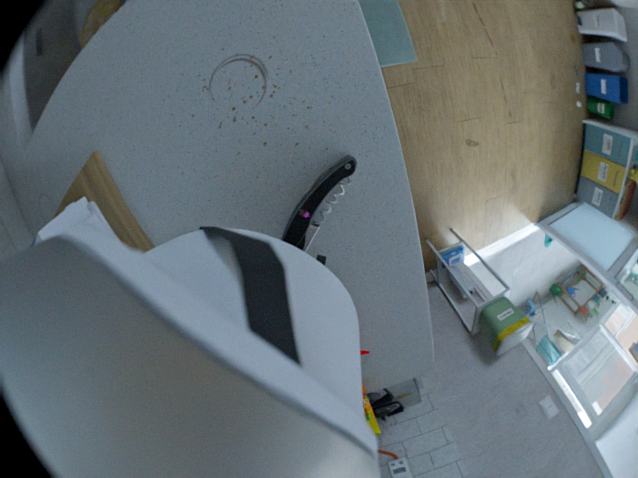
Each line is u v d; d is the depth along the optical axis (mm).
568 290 2477
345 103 153
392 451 706
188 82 109
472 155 1159
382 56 788
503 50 826
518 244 1727
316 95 145
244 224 185
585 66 889
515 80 938
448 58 836
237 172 160
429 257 1505
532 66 891
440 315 1282
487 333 904
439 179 1198
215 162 150
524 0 617
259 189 173
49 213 84
